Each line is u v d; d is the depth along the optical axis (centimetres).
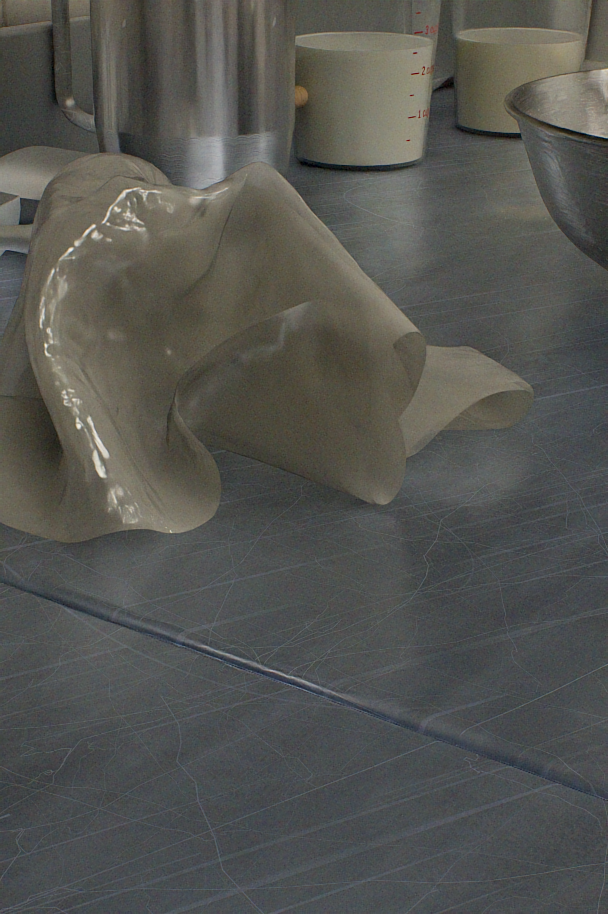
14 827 44.2
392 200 112.6
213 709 49.9
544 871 42.6
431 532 62.0
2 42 114.0
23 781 46.2
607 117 100.1
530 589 57.6
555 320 87.2
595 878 42.3
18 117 116.7
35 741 48.2
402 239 102.7
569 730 49.0
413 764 47.2
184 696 50.6
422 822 44.5
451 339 84.0
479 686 51.3
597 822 44.6
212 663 52.6
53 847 43.4
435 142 131.4
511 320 87.1
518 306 89.5
